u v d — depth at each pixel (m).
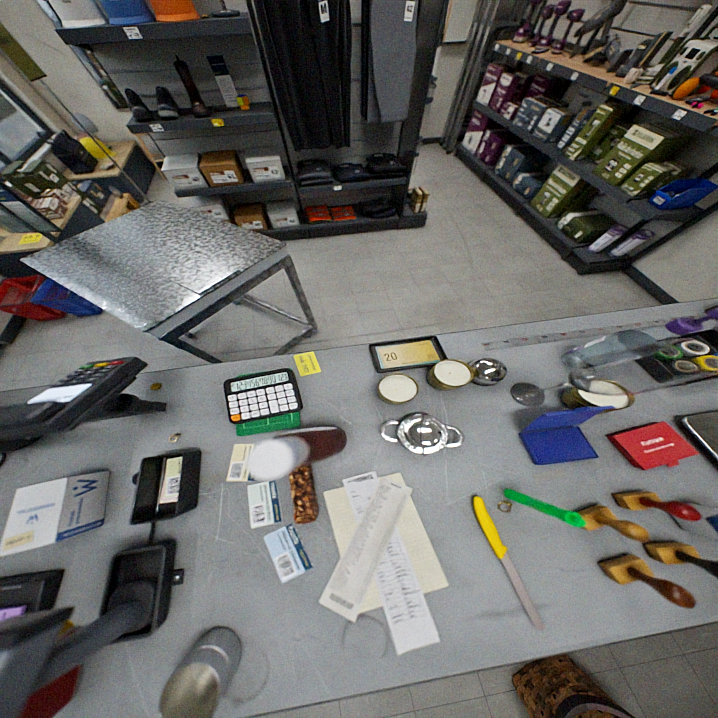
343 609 0.294
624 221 1.758
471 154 2.632
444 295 1.757
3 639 0.180
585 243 1.821
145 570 0.313
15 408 0.232
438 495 0.354
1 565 0.325
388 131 1.662
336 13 1.027
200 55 1.232
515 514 0.340
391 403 0.406
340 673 0.269
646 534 0.271
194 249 0.867
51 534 0.294
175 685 0.251
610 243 1.677
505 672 0.845
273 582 0.310
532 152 2.105
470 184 2.553
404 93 1.313
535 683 0.783
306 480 0.339
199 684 0.265
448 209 2.323
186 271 0.789
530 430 0.384
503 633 0.282
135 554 0.321
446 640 0.280
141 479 0.340
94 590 0.310
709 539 0.321
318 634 0.285
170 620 0.294
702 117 1.115
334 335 1.599
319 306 1.732
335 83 1.237
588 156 1.711
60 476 0.380
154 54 1.208
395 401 0.378
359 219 2.054
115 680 0.271
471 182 2.574
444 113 2.813
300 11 1.025
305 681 0.267
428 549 0.321
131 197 2.378
